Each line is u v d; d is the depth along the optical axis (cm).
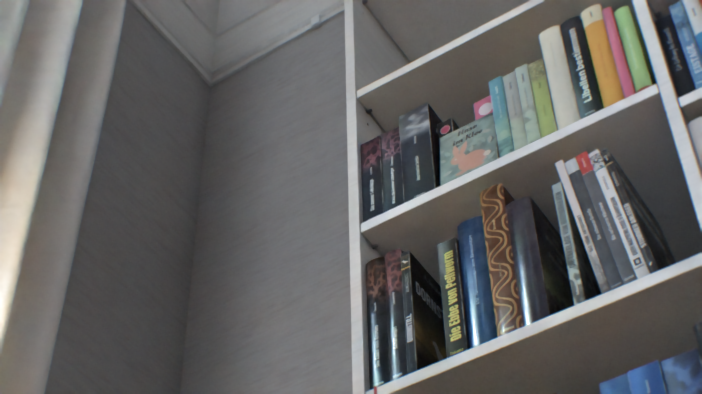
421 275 183.7
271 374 249.6
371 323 178.5
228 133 314.8
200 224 296.9
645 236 160.0
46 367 193.9
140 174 285.0
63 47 233.3
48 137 217.1
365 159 203.0
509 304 165.4
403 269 181.4
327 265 260.5
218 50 344.3
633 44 183.4
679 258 196.2
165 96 310.6
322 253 263.9
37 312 199.1
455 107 215.6
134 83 299.8
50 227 212.4
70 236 213.2
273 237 277.2
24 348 193.3
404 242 192.8
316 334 249.2
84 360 239.1
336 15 318.8
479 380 165.3
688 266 151.3
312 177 282.6
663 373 145.2
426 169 192.4
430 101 214.6
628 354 162.0
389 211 190.3
